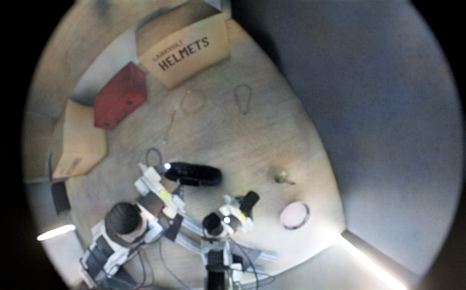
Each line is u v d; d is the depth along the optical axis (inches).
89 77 14.07
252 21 18.79
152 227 14.54
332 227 20.74
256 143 22.12
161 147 22.09
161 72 16.93
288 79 22.39
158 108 22.69
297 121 22.41
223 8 20.33
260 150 22.04
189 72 21.49
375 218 11.19
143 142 22.18
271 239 20.77
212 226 11.16
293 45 14.87
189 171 13.27
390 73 4.78
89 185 21.18
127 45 16.23
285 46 16.65
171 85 21.71
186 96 22.82
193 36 13.82
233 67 23.27
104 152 20.66
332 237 20.51
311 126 22.35
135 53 20.06
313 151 22.01
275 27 15.06
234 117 22.45
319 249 20.32
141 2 8.71
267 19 14.96
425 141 3.26
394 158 7.34
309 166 21.81
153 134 22.29
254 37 22.90
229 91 22.83
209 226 11.16
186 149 22.06
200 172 13.57
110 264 3.53
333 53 9.71
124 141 22.21
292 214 20.92
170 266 19.87
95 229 3.54
